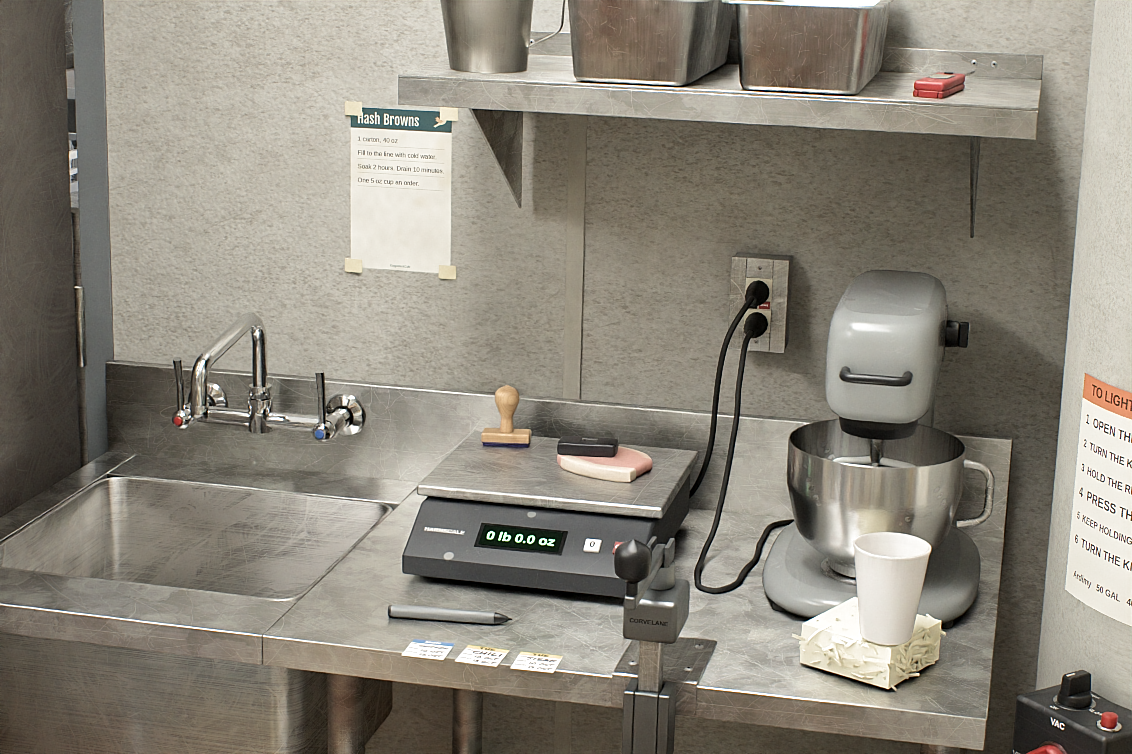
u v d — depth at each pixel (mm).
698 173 2598
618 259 2650
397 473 2753
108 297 2833
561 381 2709
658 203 2620
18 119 2627
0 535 2495
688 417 2637
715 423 2537
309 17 2671
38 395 2745
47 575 2363
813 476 2247
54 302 2773
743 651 2190
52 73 2714
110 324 2843
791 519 2607
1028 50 2465
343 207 2724
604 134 2615
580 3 2253
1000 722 2678
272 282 2774
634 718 2070
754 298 2511
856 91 2220
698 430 2638
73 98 5716
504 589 2357
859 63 2207
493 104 2308
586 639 2213
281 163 2730
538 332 2701
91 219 2811
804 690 2090
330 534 2685
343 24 2663
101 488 2722
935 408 2598
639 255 2642
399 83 2329
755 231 2599
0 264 2608
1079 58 2453
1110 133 2038
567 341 2690
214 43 2711
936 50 2466
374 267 2731
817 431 2381
